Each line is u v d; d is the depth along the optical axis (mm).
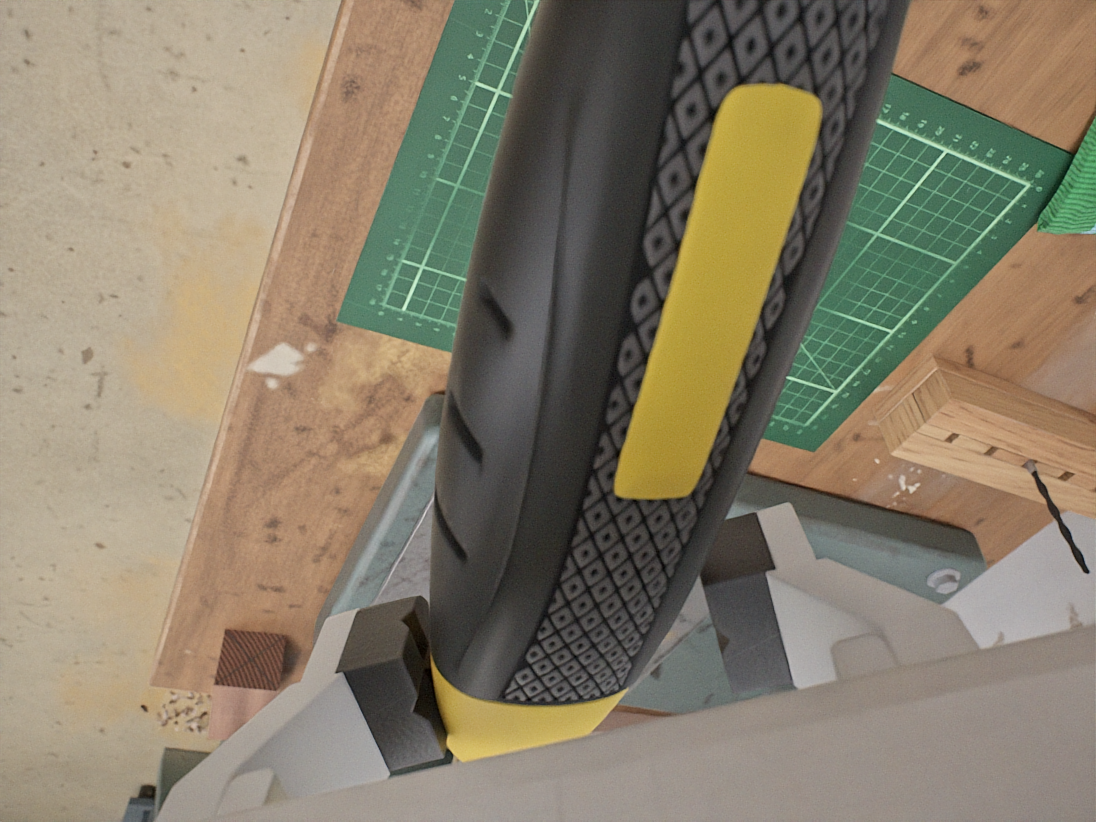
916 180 438
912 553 610
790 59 72
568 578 101
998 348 526
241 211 1439
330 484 583
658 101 74
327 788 121
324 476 577
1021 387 548
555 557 99
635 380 86
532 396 90
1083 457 542
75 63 1257
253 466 567
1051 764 70
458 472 101
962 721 76
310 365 509
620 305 82
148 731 2688
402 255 455
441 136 409
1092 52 399
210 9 1214
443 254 456
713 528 103
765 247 80
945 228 459
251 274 1526
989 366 536
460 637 115
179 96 1299
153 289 1539
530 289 86
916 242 465
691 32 71
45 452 1812
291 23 1233
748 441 96
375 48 382
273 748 115
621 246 79
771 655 122
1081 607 696
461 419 100
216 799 107
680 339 84
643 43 72
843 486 611
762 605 119
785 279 85
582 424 89
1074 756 70
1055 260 481
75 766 2832
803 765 76
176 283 1532
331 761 122
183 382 1694
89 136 1335
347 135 410
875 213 451
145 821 2886
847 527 594
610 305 82
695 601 628
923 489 617
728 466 97
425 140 411
